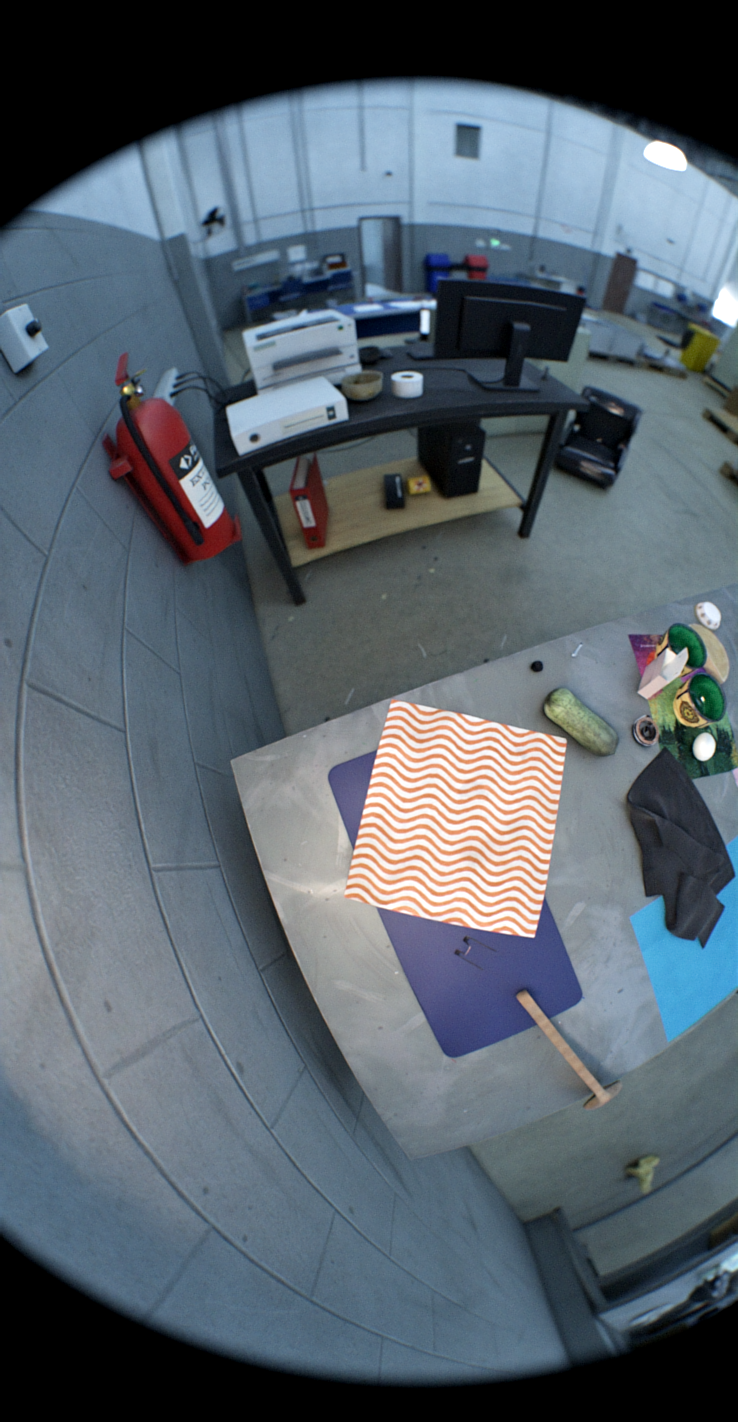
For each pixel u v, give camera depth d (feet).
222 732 2.715
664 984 1.539
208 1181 0.473
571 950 1.633
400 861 1.760
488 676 2.054
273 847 1.786
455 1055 1.461
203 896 1.599
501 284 1.902
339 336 2.572
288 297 10.384
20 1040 0.326
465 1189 2.020
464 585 5.541
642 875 1.735
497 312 2.238
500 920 1.675
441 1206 1.426
